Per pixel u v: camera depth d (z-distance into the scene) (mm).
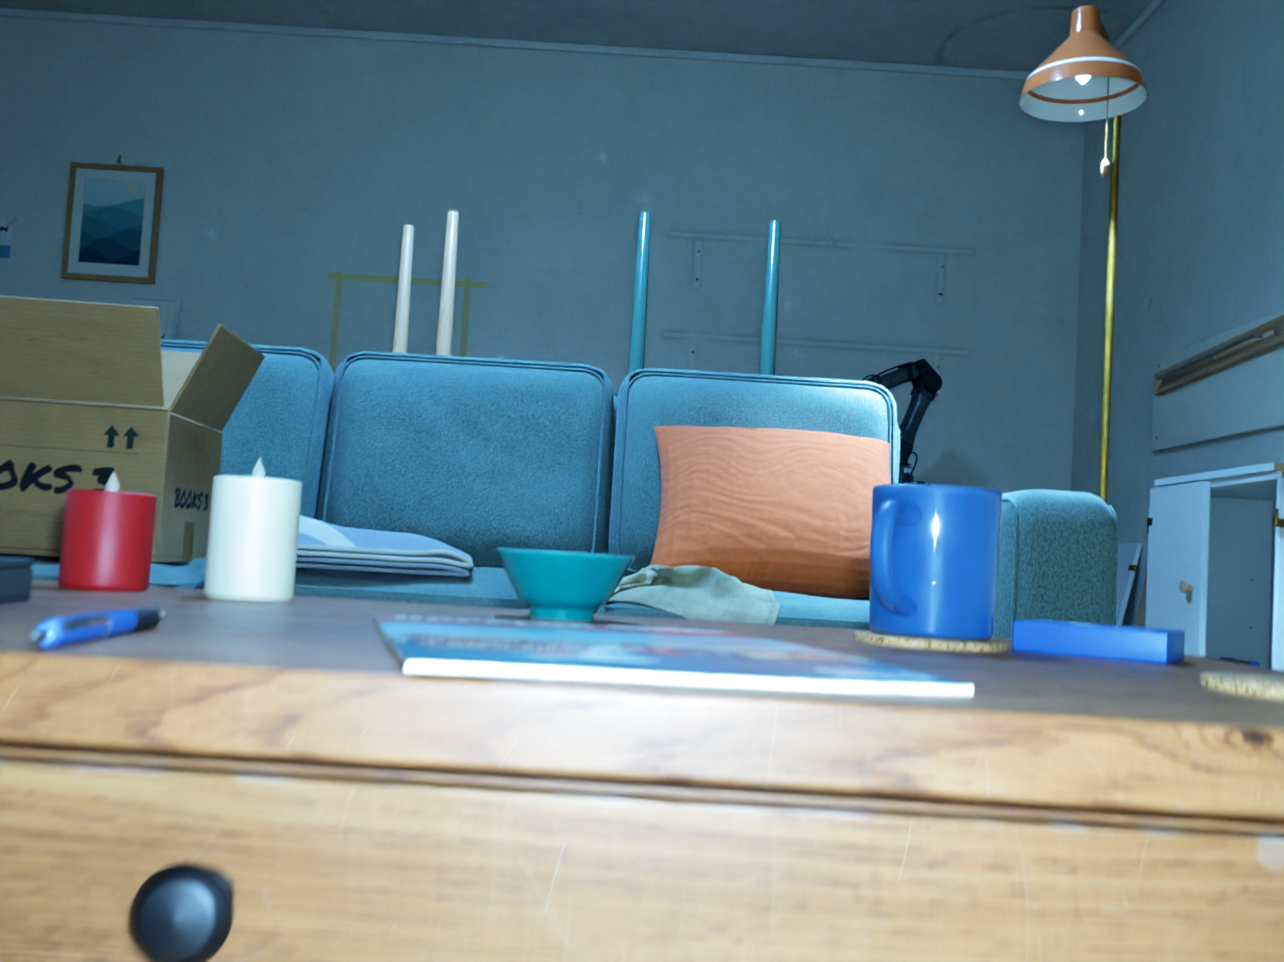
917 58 4805
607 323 4805
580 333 4802
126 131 4842
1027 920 442
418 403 2185
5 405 1696
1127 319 4318
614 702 408
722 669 450
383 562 1582
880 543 734
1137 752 408
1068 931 442
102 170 4811
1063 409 4794
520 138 4850
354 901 441
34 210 4820
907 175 4849
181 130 4844
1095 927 442
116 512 855
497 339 4799
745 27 4623
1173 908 443
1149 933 442
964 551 753
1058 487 4775
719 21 4585
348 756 407
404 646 467
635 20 4620
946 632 750
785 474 1952
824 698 417
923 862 443
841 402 2204
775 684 439
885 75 4874
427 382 2201
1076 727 409
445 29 4803
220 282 4807
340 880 442
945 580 751
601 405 2224
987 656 708
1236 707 478
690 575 1715
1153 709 449
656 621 885
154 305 4777
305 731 407
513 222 4828
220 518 835
